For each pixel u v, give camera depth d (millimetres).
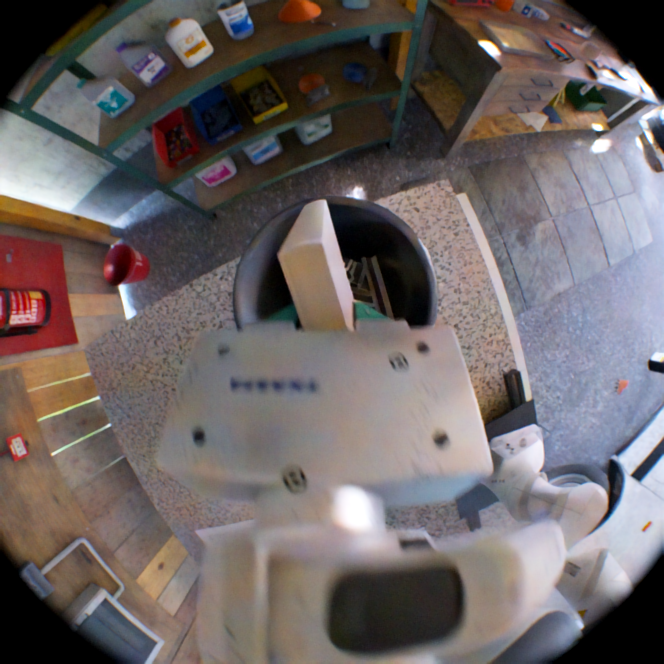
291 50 587
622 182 1328
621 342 1443
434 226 690
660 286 1356
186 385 121
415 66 1116
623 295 1415
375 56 926
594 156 1345
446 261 694
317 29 543
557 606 517
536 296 1482
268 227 476
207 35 562
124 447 801
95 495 857
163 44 578
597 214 1392
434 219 689
